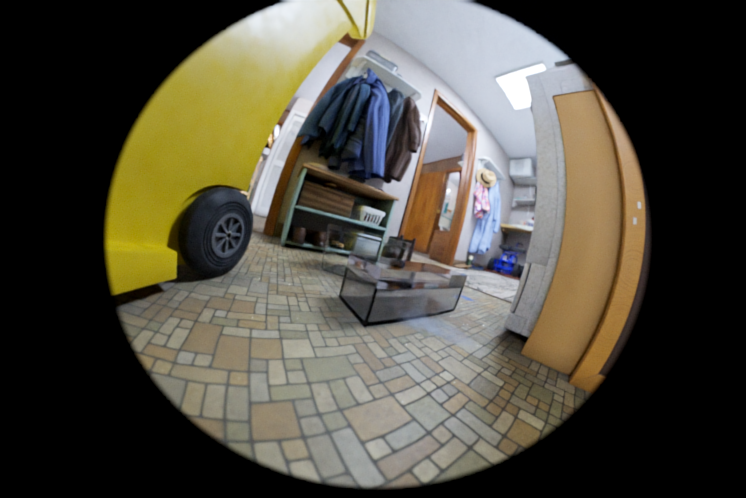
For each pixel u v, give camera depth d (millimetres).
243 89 187
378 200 1206
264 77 213
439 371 185
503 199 2603
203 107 136
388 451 65
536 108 292
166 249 145
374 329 279
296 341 190
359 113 818
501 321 404
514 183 2887
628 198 103
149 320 86
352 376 155
